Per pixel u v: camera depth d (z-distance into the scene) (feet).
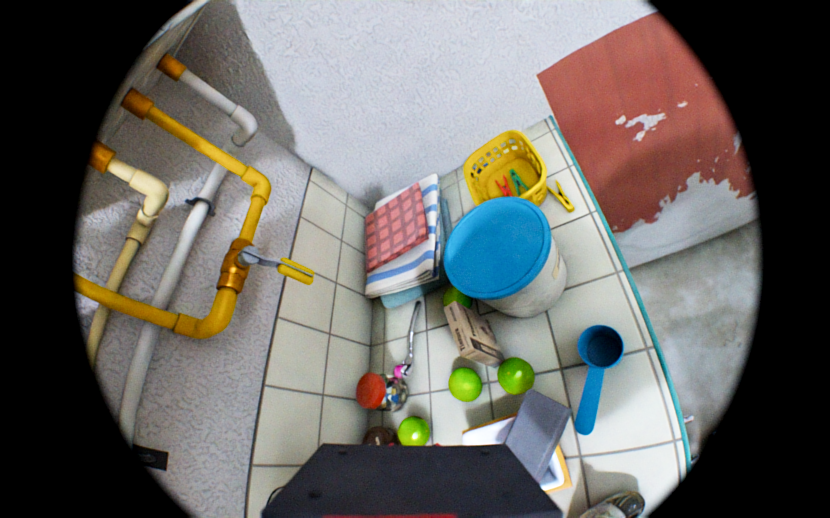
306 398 1.558
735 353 2.654
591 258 1.417
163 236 1.287
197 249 1.405
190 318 1.123
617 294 1.276
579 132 2.093
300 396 1.535
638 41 1.524
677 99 1.821
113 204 1.131
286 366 1.536
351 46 1.585
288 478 1.308
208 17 1.354
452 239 1.483
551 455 1.022
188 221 1.340
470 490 0.409
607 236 1.409
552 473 1.045
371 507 0.363
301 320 1.716
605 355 1.201
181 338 1.211
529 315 1.459
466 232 1.446
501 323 1.568
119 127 1.196
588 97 1.861
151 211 1.090
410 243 1.815
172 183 1.396
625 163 2.333
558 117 1.993
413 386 1.735
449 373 1.629
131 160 1.246
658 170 2.390
